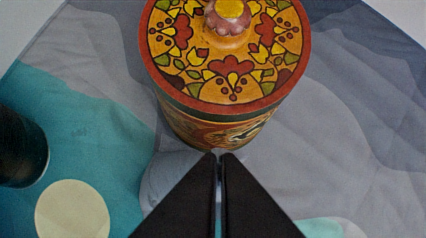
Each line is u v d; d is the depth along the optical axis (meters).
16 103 0.455
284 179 0.442
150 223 0.099
